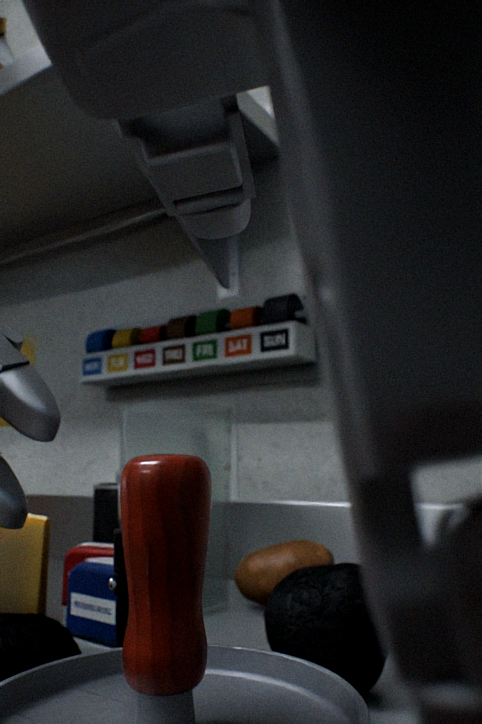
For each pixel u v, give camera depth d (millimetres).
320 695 208
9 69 664
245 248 825
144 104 94
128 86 88
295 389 756
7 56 933
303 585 368
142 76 86
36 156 801
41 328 1051
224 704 206
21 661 242
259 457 774
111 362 856
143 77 86
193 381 843
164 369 800
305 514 696
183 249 888
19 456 1043
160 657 172
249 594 582
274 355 707
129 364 837
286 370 762
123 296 946
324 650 344
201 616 184
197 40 79
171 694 173
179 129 125
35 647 250
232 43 82
